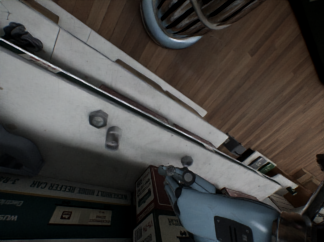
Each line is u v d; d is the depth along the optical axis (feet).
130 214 1.070
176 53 3.459
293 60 4.365
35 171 0.779
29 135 0.745
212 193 0.568
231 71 4.092
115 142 0.723
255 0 0.966
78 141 0.836
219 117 5.026
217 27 1.428
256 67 4.204
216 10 1.259
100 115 0.718
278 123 6.019
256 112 5.314
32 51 1.525
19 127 0.710
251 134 6.018
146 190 0.980
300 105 5.673
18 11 1.388
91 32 2.556
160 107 2.382
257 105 5.116
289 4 3.417
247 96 4.764
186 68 3.731
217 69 3.951
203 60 3.714
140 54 3.289
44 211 0.782
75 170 0.961
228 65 3.960
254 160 6.497
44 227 0.731
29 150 0.714
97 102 0.729
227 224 0.488
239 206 0.489
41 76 0.608
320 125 6.884
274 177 5.285
